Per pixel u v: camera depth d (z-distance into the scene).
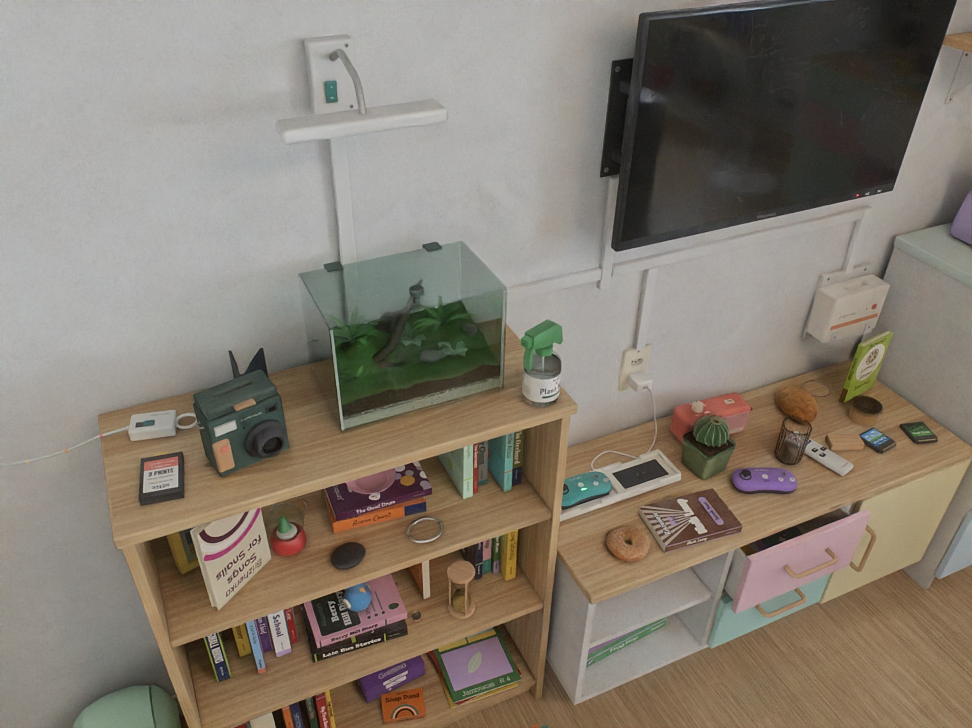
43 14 1.051
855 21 1.470
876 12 1.479
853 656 2.065
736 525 1.722
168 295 1.335
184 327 1.379
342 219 1.375
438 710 1.853
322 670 1.608
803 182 1.644
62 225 1.205
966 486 2.032
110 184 1.201
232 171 1.267
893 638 2.110
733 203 1.594
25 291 1.235
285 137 1.079
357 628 1.634
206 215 1.288
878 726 1.913
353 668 1.612
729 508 1.791
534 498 1.608
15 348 1.277
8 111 1.095
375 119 1.119
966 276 1.886
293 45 1.202
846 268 2.037
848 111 1.587
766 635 2.113
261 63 1.197
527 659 1.938
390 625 1.664
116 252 1.261
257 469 1.270
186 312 1.366
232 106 1.213
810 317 2.081
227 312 1.398
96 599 1.626
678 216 1.551
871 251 2.067
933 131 1.913
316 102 1.231
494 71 1.360
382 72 1.281
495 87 1.377
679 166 1.483
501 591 1.768
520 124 1.436
